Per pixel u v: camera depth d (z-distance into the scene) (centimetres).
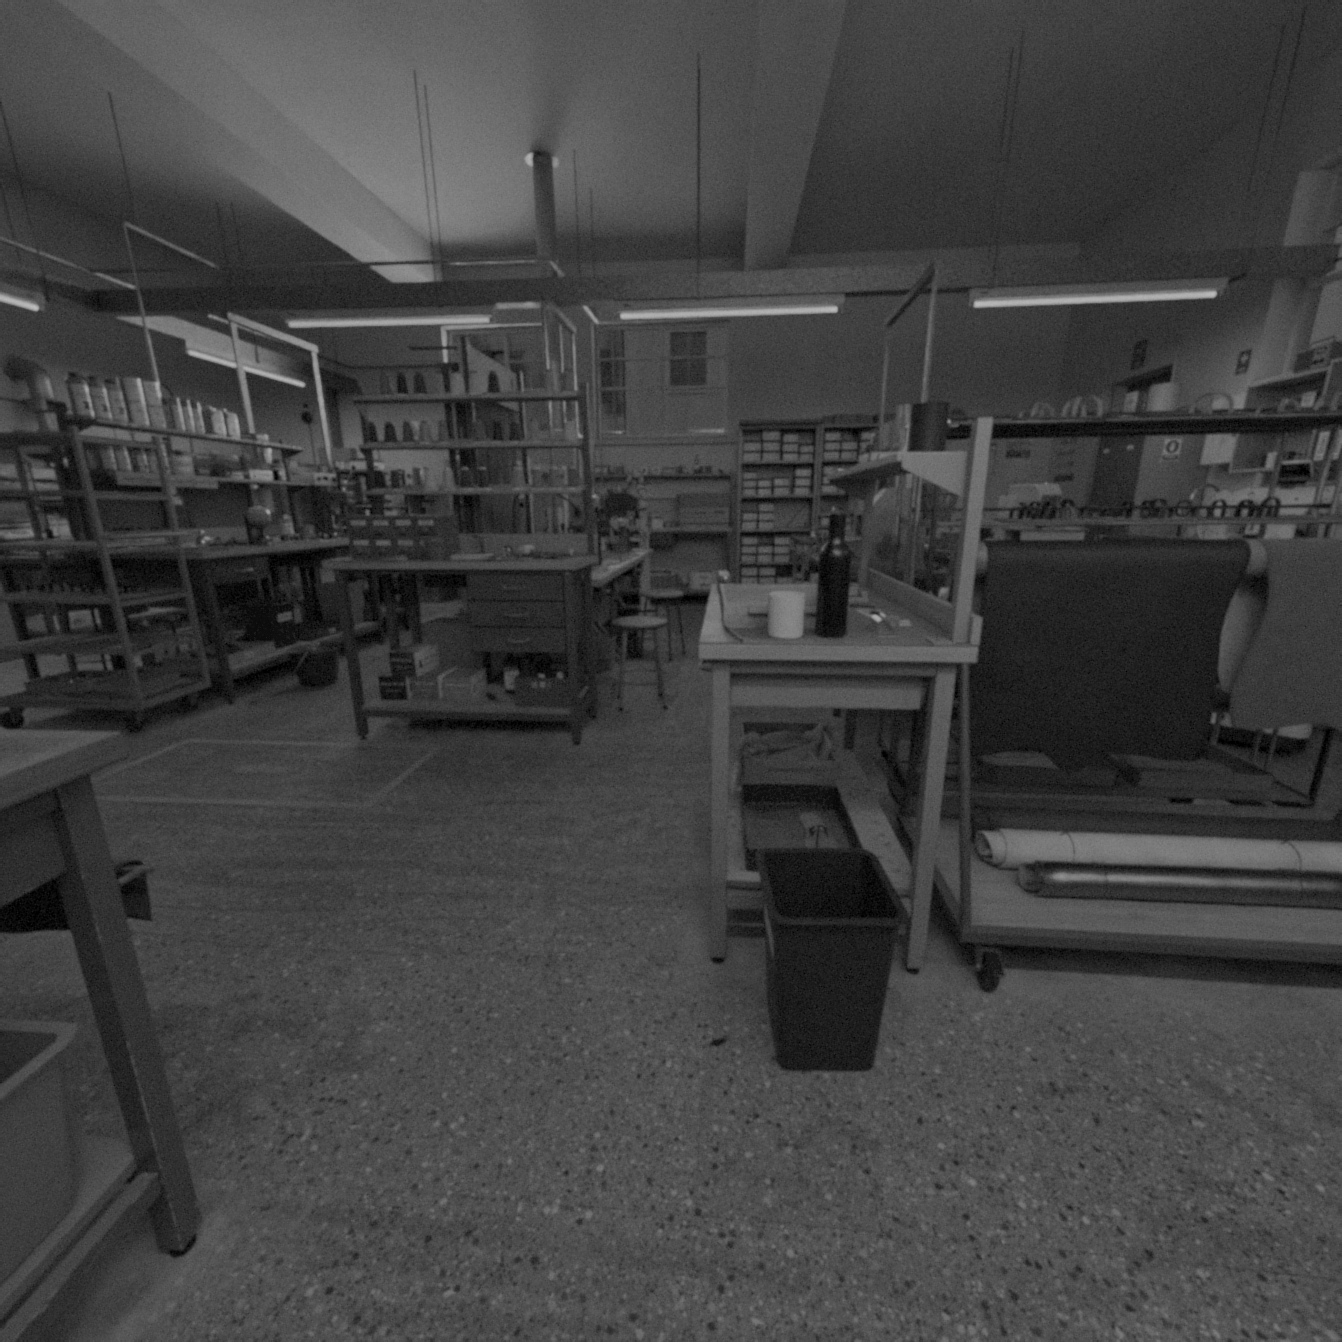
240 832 228.5
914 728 201.9
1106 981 155.2
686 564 791.5
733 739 315.5
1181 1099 124.9
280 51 386.9
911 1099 124.6
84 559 362.8
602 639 438.4
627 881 196.6
